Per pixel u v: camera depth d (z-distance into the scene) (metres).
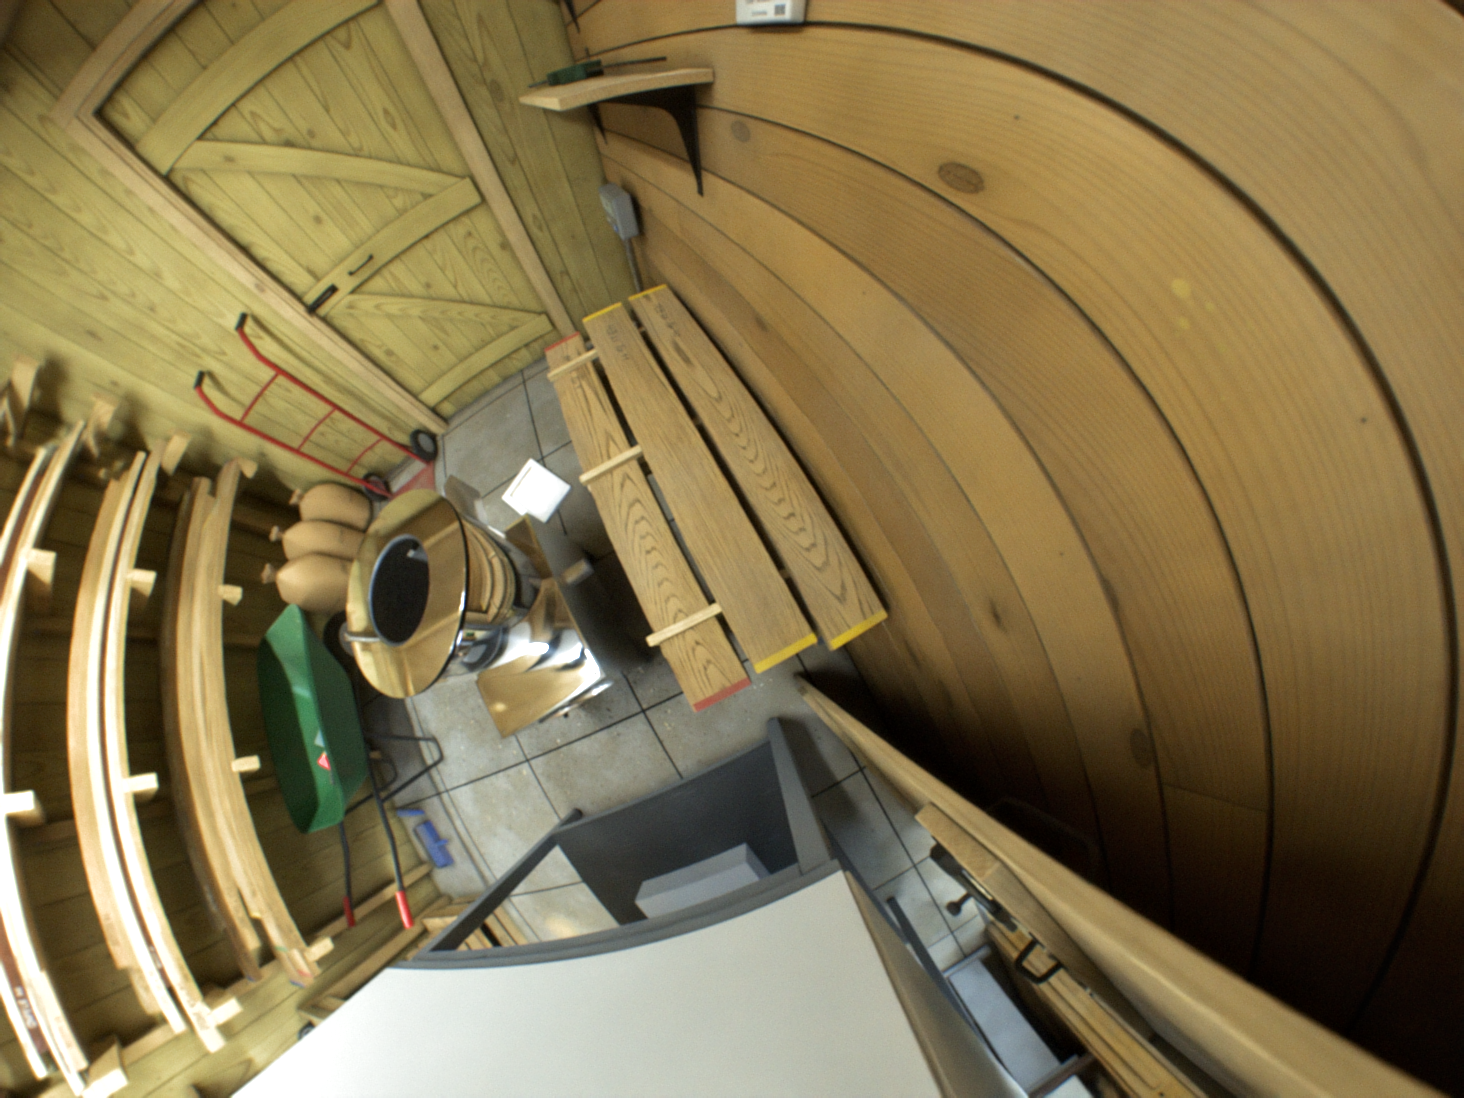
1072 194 0.082
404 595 0.565
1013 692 0.382
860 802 1.059
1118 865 0.205
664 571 0.708
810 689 0.858
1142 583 0.165
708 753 1.104
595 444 0.774
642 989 0.178
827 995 0.132
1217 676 0.108
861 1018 0.104
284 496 0.857
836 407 0.503
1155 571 0.151
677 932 0.266
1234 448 0.074
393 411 1.081
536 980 0.194
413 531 0.447
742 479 0.700
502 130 0.426
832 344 0.415
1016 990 0.704
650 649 1.182
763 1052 0.096
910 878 0.967
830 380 0.474
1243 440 0.068
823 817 1.047
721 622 0.808
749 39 0.119
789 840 0.830
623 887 0.774
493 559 0.538
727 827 0.840
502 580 0.551
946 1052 0.071
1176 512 0.124
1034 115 0.061
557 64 0.308
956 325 0.230
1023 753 0.392
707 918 0.280
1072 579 0.237
